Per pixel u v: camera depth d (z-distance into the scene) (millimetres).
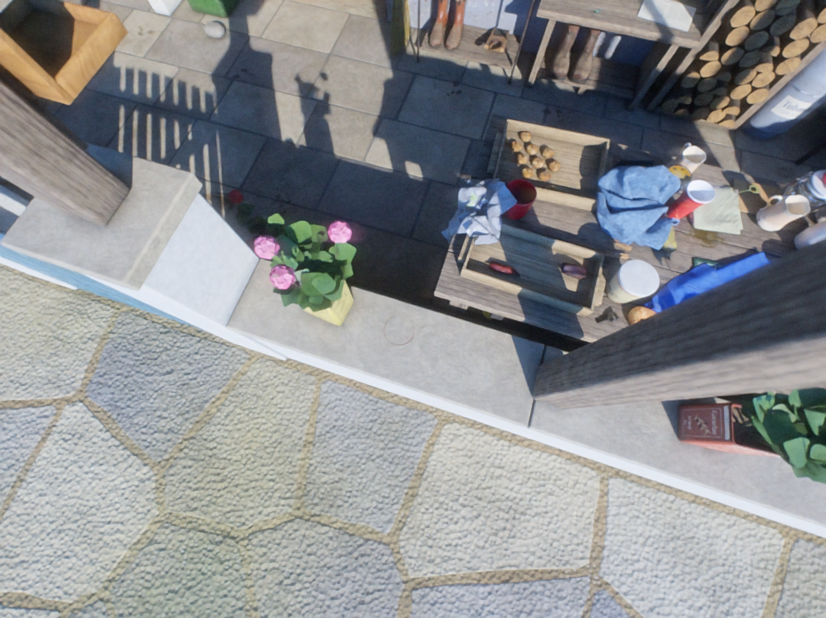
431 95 2293
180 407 1697
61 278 1546
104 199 766
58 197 686
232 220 2017
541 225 1093
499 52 2268
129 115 2272
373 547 1509
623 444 1044
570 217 1101
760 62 1805
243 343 1556
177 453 1636
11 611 1450
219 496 1576
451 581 1470
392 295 1869
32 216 805
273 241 810
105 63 2414
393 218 2009
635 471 1448
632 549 1496
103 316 1845
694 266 1040
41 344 1802
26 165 620
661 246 1030
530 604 1441
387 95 2297
